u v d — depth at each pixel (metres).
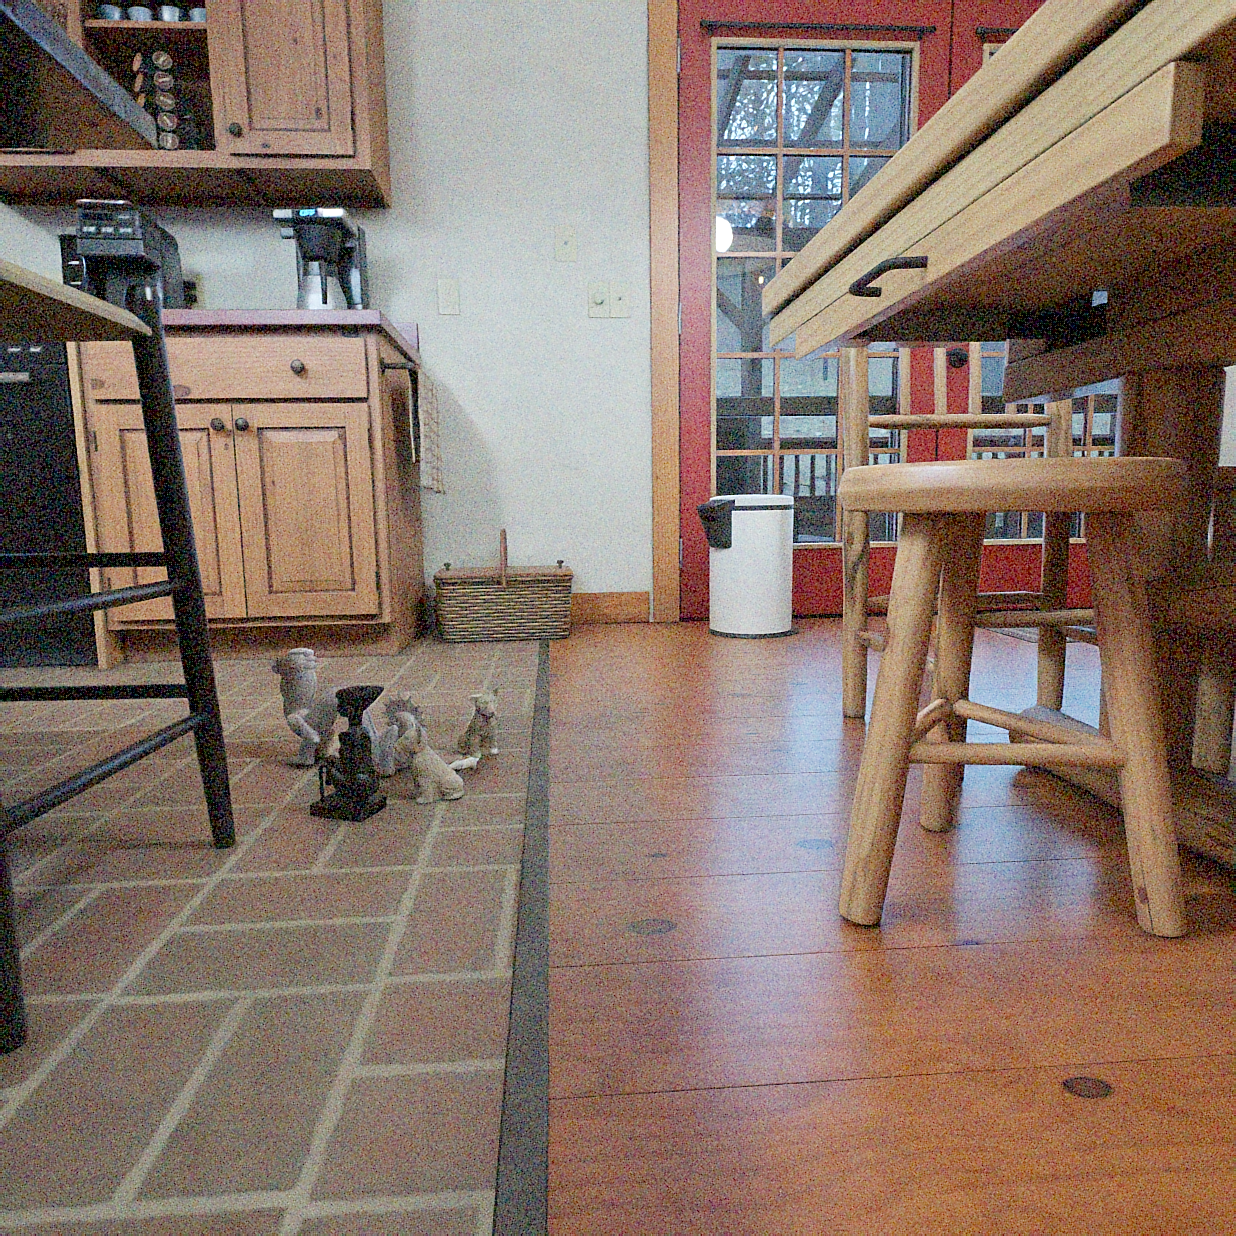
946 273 0.732
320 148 2.288
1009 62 0.609
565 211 2.669
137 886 0.910
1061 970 0.720
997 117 0.638
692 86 2.646
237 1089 0.589
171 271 2.402
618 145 2.654
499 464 2.760
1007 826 1.037
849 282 0.973
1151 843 0.762
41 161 2.260
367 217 2.628
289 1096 0.581
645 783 1.217
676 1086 0.585
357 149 2.313
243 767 1.323
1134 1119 0.547
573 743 1.427
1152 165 0.499
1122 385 0.994
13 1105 0.576
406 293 2.667
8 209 2.551
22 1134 0.549
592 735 1.474
